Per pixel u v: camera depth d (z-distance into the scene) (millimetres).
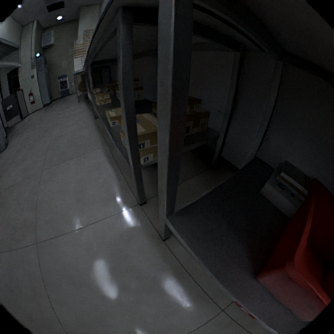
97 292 280
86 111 1791
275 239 252
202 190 682
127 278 347
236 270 212
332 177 255
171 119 169
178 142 201
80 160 849
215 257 245
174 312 249
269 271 145
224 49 436
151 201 625
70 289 255
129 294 298
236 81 479
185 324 205
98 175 744
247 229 293
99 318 191
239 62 418
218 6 89
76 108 2034
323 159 296
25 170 729
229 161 837
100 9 1781
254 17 109
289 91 355
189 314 239
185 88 151
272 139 529
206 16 189
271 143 541
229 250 255
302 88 290
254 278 184
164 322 215
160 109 175
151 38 477
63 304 186
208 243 275
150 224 532
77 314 173
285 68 314
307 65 174
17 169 728
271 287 133
